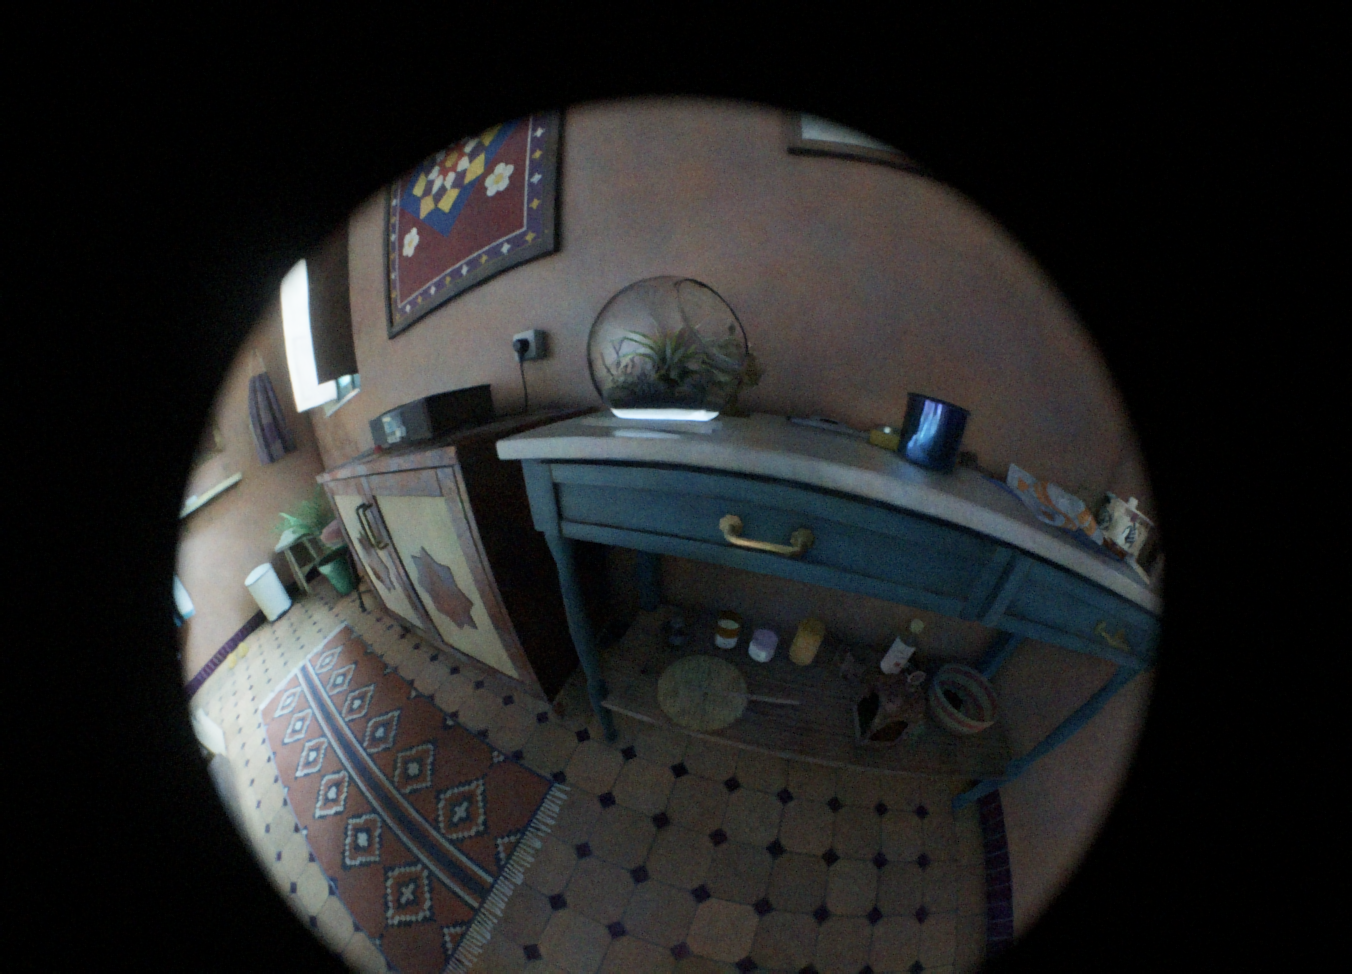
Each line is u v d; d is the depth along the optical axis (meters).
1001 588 0.211
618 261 0.424
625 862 0.553
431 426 0.485
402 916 0.314
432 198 0.279
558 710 0.841
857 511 0.239
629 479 0.298
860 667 0.632
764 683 0.705
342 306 0.535
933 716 0.568
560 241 0.405
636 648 0.797
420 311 0.544
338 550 1.329
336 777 0.543
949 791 0.584
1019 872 0.249
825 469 0.227
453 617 0.694
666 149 0.220
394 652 1.021
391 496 0.505
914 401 0.245
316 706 0.721
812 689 0.683
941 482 0.225
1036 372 0.245
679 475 0.279
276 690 0.707
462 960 0.281
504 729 0.822
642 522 0.330
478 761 0.720
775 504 0.264
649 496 0.309
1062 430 0.268
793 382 0.498
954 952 0.217
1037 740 0.396
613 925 0.427
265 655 0.844
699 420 0.316
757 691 0.688
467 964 0.278
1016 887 0.229
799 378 0.488
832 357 0.439
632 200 0.320
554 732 0.832
